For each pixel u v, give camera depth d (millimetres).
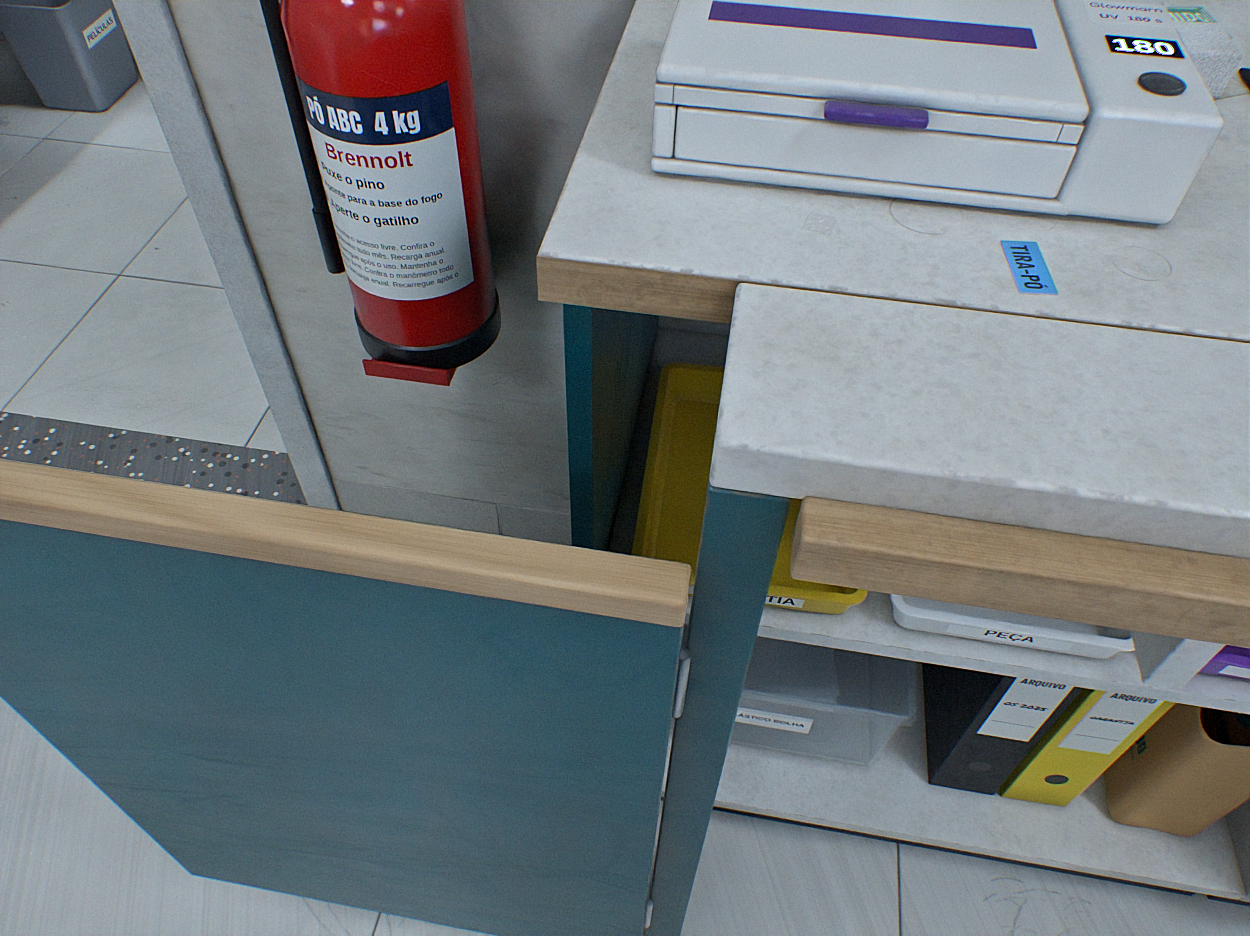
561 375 1142
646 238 459
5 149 2149
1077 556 363
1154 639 437
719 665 501
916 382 393
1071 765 970
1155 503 352
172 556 463
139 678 592
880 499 377
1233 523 351
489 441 1262
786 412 379
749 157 476
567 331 551
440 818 695
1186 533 360
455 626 466
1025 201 468
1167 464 363
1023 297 432
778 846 1121
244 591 478
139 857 1102
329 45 687
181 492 447
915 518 374
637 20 626
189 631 526
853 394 387
